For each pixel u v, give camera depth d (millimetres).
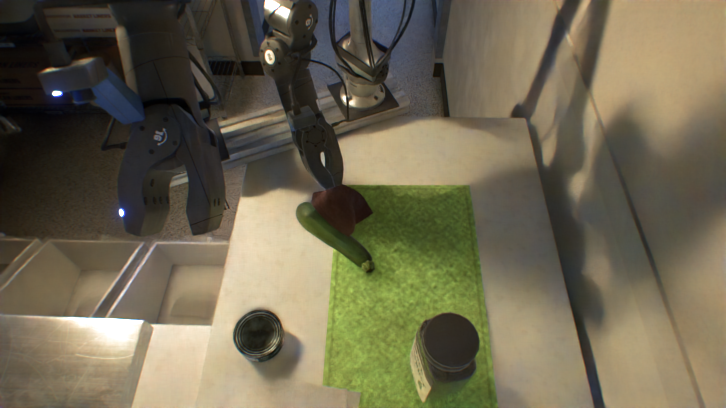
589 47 839
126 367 650
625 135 715
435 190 991
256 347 777
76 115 2564
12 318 692
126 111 420
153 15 436
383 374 774
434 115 2530
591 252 822
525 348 800
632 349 684
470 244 915
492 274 882
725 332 500
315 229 891
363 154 1056
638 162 678
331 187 843
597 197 803
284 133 1050
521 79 1230
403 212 959
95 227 2139
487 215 958
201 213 444
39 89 2276
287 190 1000
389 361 786
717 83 519
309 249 917
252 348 776
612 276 747
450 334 607
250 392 762
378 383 766
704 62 540
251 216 963
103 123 2525
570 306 845
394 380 769
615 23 747
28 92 2295
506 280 874
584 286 846
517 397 755
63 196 2243
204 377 778
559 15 968
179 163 446
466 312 835
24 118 2557
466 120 1114
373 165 1037
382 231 934
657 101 633
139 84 438
